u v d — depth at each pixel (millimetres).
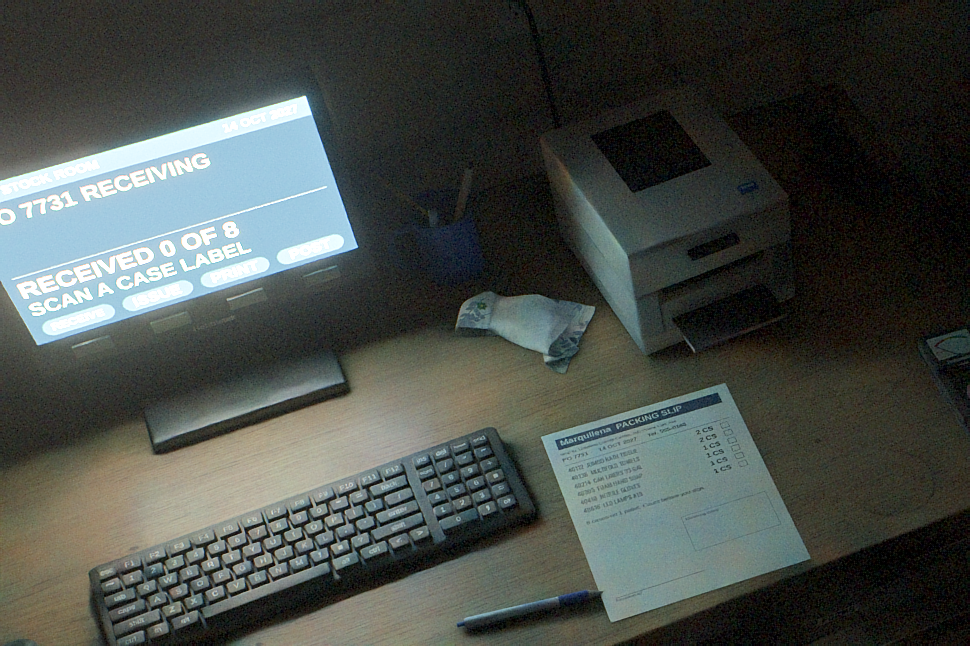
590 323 1907
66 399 1845
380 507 1701
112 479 1765
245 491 1750
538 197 2057
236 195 1686
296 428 1808
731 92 2173
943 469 1749
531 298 1907
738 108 2197
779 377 1843
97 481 1764
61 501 1747
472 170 1892
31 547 1706
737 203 1794
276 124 1649
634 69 2080
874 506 1717
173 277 1721
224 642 1622
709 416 1805
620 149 1856
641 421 1803
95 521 1728
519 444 1785
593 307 1916
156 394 1825
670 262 1781
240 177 1673
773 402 1818
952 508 1713
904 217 2017
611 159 1845
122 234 1660
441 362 1870
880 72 2262
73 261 1657
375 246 2003
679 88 1928
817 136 2039
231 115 1621
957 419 1789
